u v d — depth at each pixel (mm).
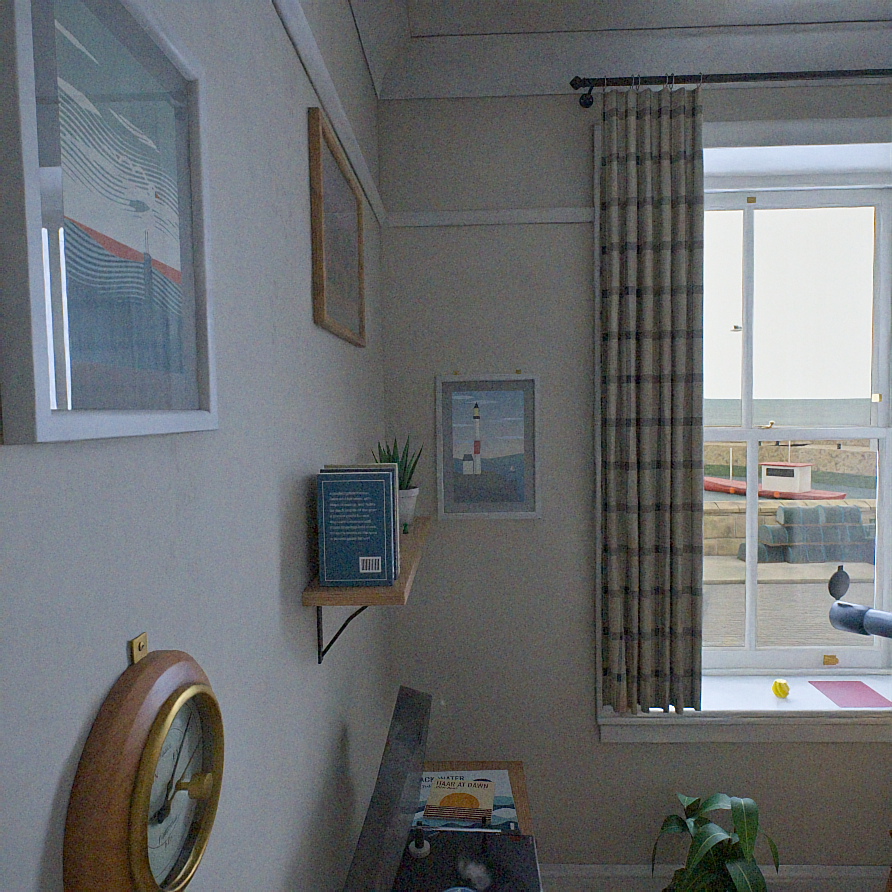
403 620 2315
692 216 2092
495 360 2254
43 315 418
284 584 1026
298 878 1081
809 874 2305
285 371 1050
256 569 893
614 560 2127
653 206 2075
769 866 2318
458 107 2210
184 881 562
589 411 2254
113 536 536
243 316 856
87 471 501
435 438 2275
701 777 2314
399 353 2262
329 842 1316
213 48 767
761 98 2179
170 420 594
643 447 2102
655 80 2055
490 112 2208
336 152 1393
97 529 513
